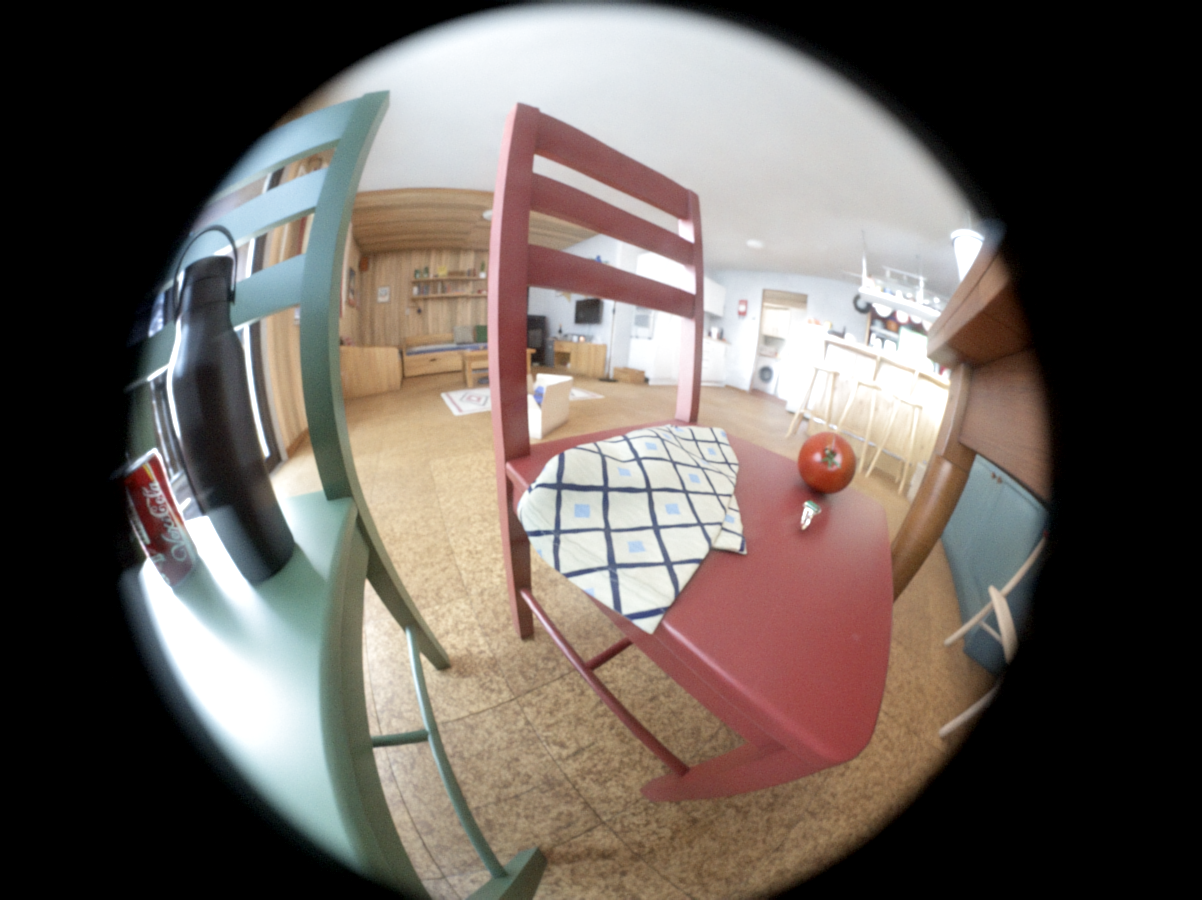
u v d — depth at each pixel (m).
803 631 0.123
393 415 1.981
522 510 0.223
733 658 0.116
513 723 0.363
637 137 1.118
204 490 0.053
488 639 0.529
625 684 0.460
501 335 0.264
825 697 0.079
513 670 0.470
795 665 0.104
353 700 0.095
